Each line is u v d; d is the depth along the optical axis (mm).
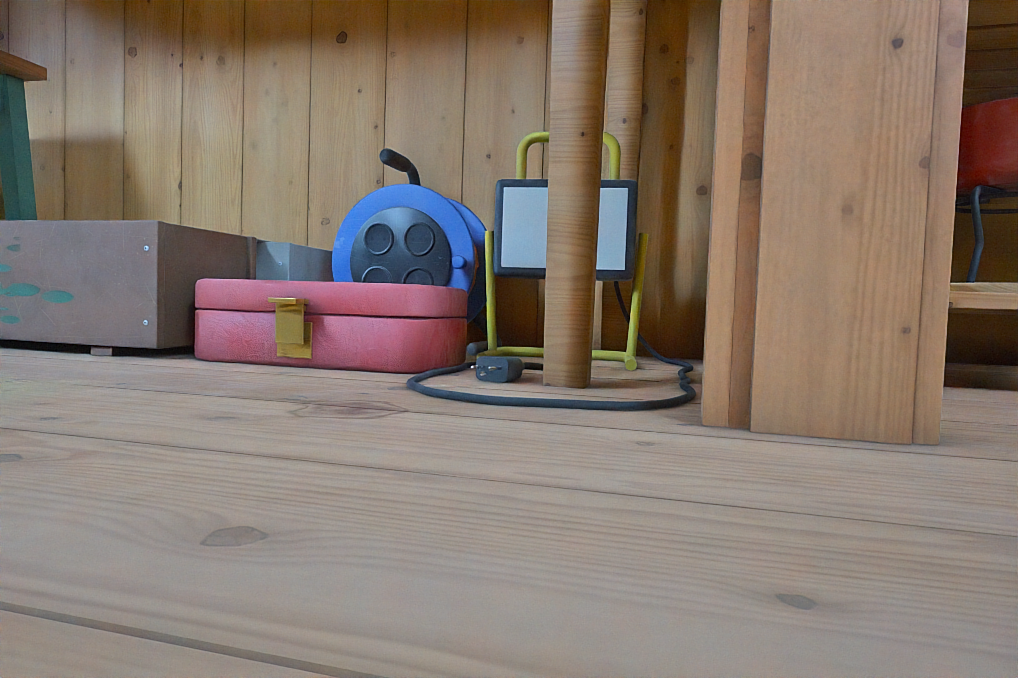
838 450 365
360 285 674
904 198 384
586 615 158
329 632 146
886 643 150
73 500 231
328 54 1171
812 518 240
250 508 229
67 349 818
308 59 1181
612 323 981
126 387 512
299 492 250
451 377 657
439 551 196
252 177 1220
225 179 1235
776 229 402
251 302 707
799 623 158
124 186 1297
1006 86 900
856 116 389
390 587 170
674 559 196
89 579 168
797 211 399
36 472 265
